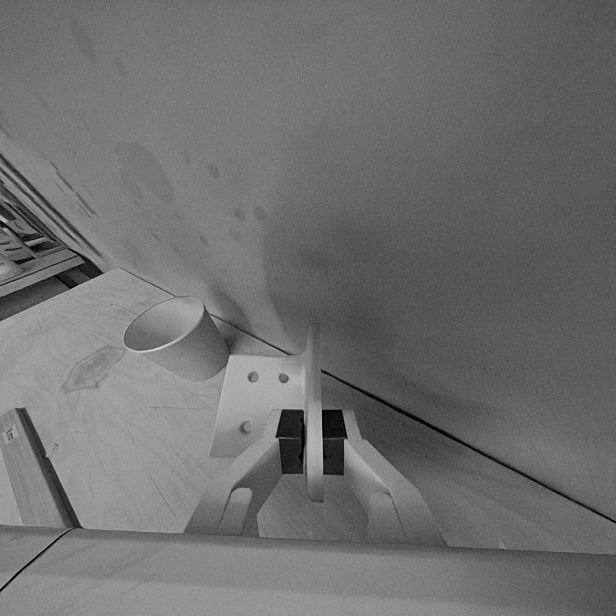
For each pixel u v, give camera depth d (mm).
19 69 134
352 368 164
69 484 153
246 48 60
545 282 59
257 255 129
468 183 53
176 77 78
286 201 89
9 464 163
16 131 221
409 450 143
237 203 107
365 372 156
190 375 189
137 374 222
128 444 169
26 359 262
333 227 85
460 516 117
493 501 120
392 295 92
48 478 154
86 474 156
